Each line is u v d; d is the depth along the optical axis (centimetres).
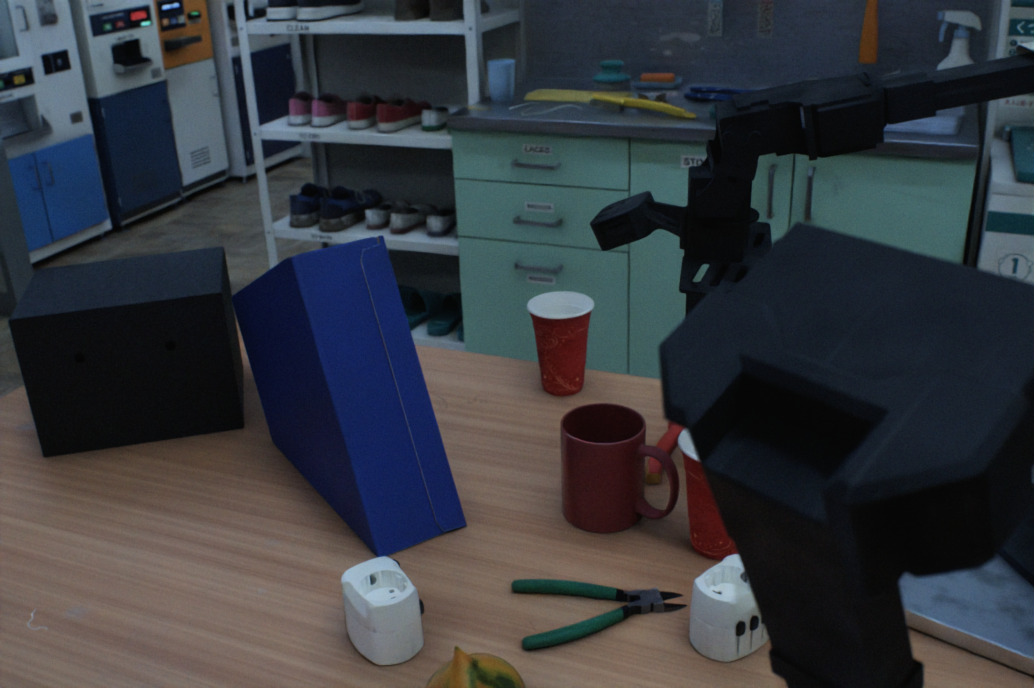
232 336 119.3
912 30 245.2
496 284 259.1
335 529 98.6
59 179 419.6
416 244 288.0
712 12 256.9
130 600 89.4
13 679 80.3
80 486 107.6
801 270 28.9
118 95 442.2
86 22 419.1
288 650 82.8
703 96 250.5
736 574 81.3
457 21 258.1
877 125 69.9
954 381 23.5
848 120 69.9
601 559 92.5
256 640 84.0
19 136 394.0
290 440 108.4
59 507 103.9
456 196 253.4
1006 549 86.2
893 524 25.5
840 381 24.9
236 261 415.4
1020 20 217.0
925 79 70.8
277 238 441.1
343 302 94.7
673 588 88.2
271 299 101.1
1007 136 221.6
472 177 249.5
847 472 22.9
